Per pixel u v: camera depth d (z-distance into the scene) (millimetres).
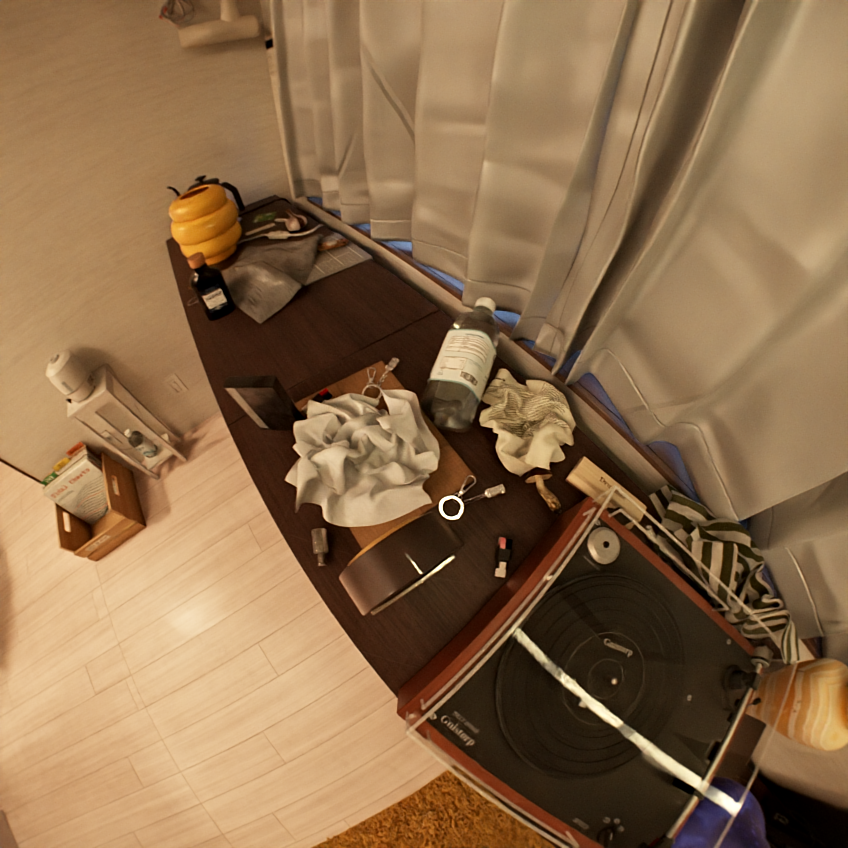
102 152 470
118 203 603
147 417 1179
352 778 692
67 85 284
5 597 760
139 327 919
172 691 776
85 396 782
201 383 1292
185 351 1132
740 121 142
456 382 391
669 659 203
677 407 334
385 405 461
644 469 452
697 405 316
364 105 425
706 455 351
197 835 448
